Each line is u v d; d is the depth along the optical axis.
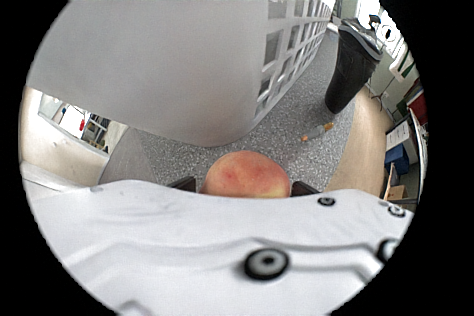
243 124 0.121
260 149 0.159
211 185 0.085
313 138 0.143
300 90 0.177
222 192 0.078
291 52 0.073
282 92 0.155
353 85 0.071
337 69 0.086
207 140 0.122
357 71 0.050
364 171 0.570
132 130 1.641
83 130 1.361
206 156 0.173
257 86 0.075
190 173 0.169
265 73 0.069
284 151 0.149
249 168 0.080
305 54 0.111
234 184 0.076
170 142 0.198
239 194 0.075
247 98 0.079
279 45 0.055
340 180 0.698
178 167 0.177
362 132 0.727
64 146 0.537
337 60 0.077
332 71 0.176
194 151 0.181
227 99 0.065
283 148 0.151
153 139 0.212
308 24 0.051
